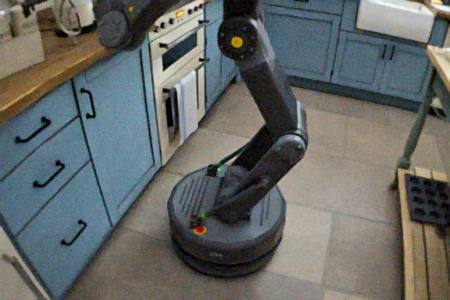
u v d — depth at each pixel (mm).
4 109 727
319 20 2496
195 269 1426
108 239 1533
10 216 845
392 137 2336
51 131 960
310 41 2621
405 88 2562
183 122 1802
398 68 2491
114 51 1123
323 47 2614
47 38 1176
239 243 1251
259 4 890
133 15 716
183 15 1656
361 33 2428
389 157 2136
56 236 1067
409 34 2271
